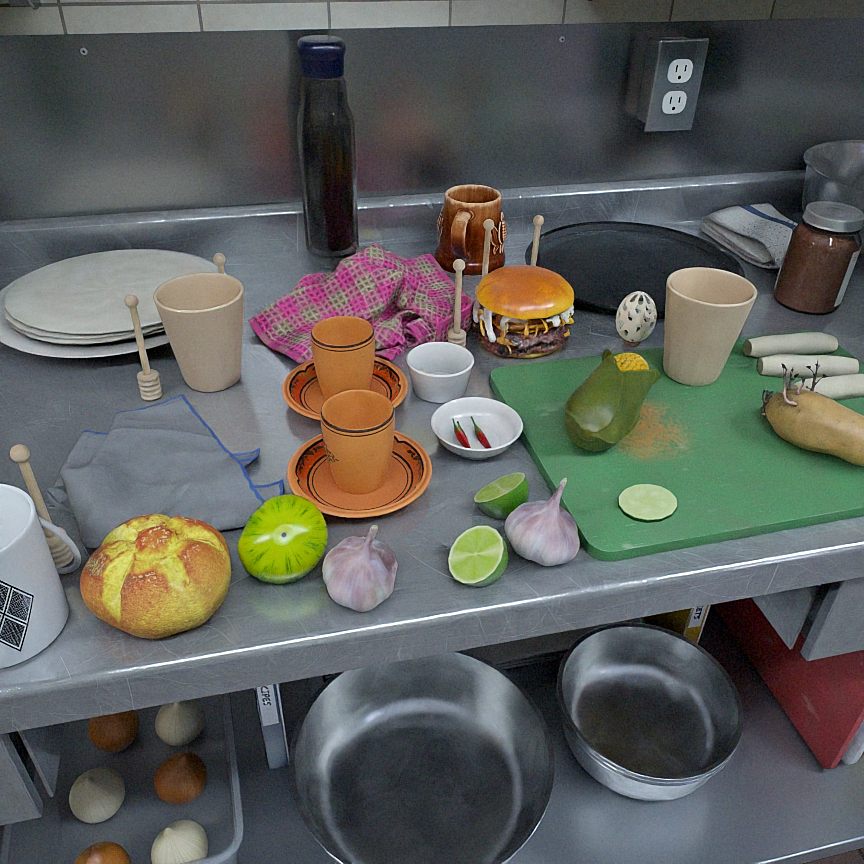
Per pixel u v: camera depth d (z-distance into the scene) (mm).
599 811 1164
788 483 690
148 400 794
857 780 1211
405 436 721
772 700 1323
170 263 970
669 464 708
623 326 874
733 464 710
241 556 583
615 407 683
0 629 514
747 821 1156
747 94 1139
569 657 1240
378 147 1061
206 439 738
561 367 837
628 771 1095
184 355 775
